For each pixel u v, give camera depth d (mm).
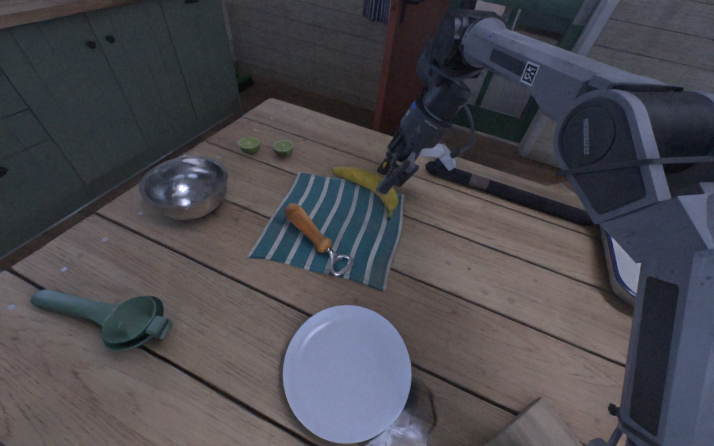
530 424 369
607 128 198
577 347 468
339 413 365
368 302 477
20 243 1465
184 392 370
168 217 552
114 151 1653
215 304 450
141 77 1646
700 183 200
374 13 2185
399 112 2080
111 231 519
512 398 403
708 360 177
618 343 473
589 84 227
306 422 348
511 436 358
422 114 472
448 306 486
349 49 2491
